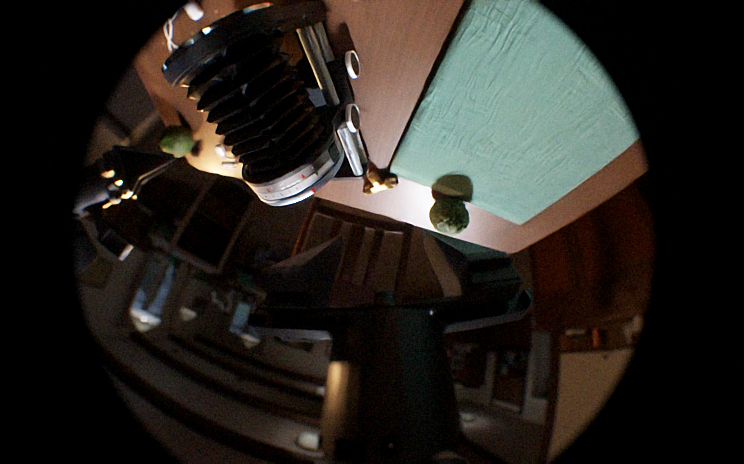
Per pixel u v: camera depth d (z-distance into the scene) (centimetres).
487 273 9.4
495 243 38.5
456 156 22.5
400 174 27.9
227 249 152.9
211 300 463.4
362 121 22.3
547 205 24.4
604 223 71.4
